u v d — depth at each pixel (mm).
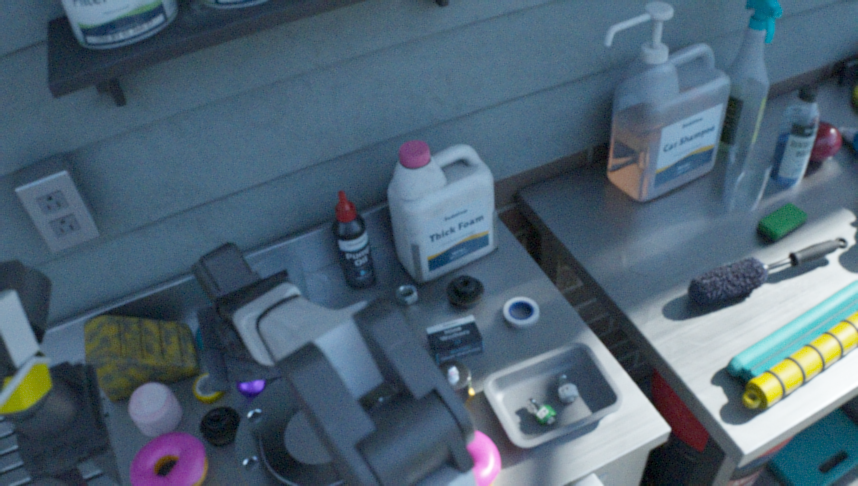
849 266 1073
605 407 932
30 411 547
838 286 1045
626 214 1198
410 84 1036
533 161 1239
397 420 483
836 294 1001
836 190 1201
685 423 1363
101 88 684
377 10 934
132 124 880
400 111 1055
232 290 727
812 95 1094
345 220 1034
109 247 989
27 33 749
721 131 1278
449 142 1140
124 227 970
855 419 1771
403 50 998
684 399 966
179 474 868
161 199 971
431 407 490
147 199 962
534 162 1242
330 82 980
